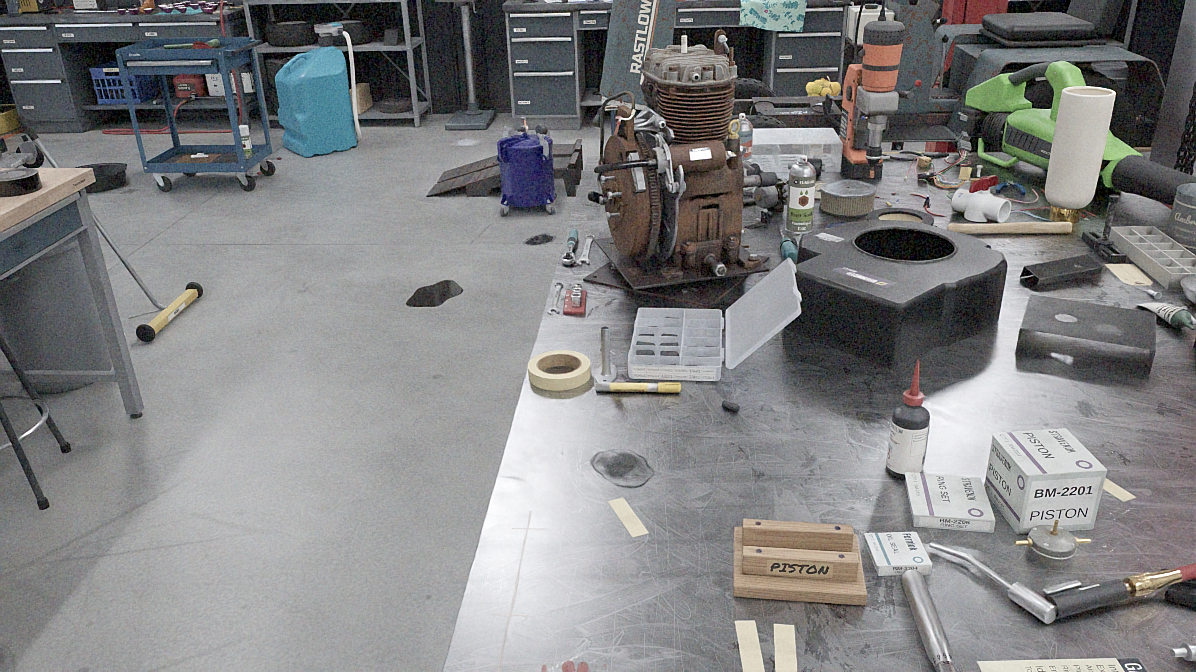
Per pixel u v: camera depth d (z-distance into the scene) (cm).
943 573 121.3
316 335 400.2
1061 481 124.7
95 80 754.4
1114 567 121.6
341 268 468.6
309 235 513.5
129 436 330.7
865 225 202.1
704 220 200.9
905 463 138.6
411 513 286.3
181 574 263.9
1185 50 390.5
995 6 538.9
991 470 134.4
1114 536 127.1
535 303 424.3
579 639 112.5
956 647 109.9
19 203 274.1
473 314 415.3
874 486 138.7
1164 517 130.5
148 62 551.2
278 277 460.0
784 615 115.2
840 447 148.2
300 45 716.1
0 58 775.1
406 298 433.1
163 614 249.6
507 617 116.1
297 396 353.2
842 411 158.0
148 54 551.8
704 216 200.5
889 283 173.7
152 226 533.5
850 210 243.9
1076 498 126.1
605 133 698.3
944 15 561.6
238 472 308.7
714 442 150.4
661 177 198.3
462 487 297.8
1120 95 376.9
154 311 417.7
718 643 111.3
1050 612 111.9
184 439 327.9
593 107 761.0
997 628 112.4
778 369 171.8
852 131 274.6
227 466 312.0
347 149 672.0
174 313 415.7
